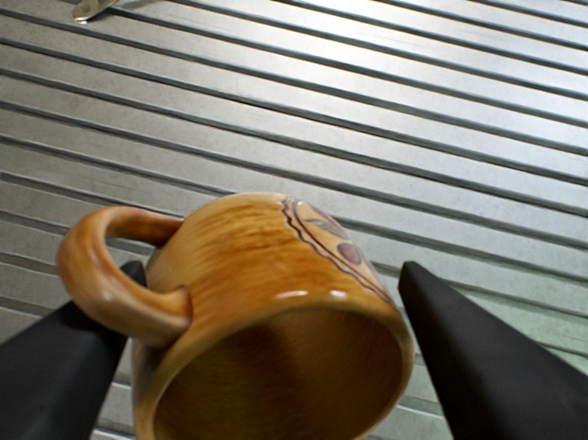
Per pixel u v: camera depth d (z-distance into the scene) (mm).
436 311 94
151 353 98
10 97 367
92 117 367
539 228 363
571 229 365
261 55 402
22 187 341
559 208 381
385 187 365
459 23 433
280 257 104
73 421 74
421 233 354
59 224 335
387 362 134
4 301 323
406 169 379
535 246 358
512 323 334
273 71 397
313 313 181
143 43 398
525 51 427
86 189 345
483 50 432
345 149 375
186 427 133
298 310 94
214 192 365
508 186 375
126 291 83
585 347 332
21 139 356
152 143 376
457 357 82
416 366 318
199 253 111
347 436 137
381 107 407
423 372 317
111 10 413
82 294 82
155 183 351
